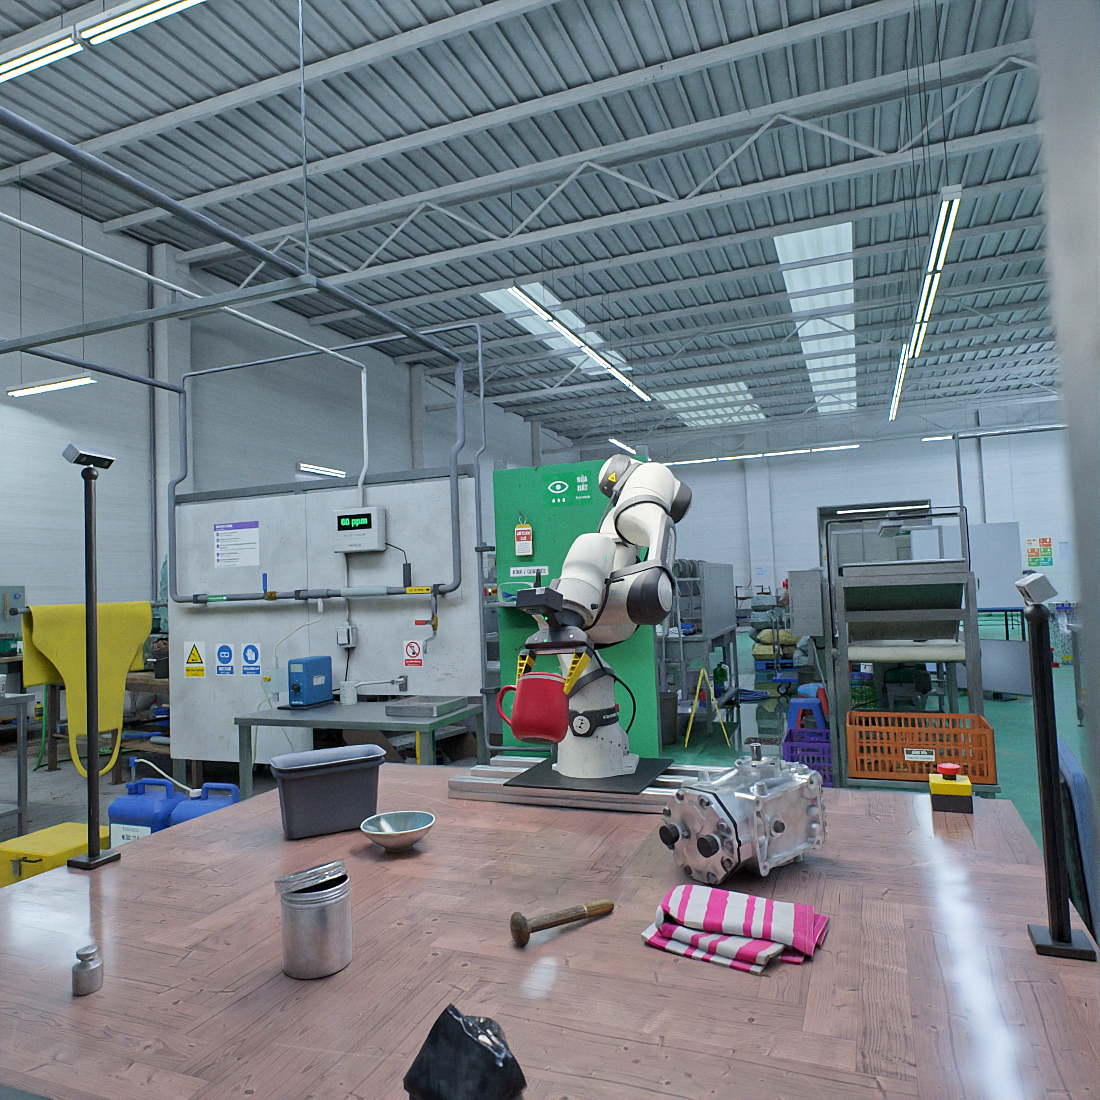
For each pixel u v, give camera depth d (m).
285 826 1.491
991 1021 0.792
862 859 1.253
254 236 9.877
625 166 8.620
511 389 18.799
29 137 1.559
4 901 1.222
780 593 23.615
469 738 5.434
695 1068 0.735
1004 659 8.013
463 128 7.839
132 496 9.842
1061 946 0.917
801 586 4.616
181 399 3.758
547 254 11.202
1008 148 8.862
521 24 6.593
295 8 6.310
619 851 1.336
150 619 3.654
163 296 10.221
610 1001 0.859
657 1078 0.723
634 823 1.487
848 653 4.451
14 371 8.539
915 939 0.974
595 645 1.723
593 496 2.962
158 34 6.538
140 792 3.337
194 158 8.338
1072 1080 0.696
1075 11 0.095
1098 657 0.101
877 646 4.429
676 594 6.858
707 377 18.339
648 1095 0.699
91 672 1.397
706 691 6.792
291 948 0.941
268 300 9.848
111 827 3.275
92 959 0.935
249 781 3.024
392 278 11.837
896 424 22.588
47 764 6.694
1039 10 0.111
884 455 22.679
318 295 12.391
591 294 12.790
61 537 8.935
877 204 10.085
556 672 2.994
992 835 1.340
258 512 3.543
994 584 8.561
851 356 16.902
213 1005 0.884
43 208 8.956
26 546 8.553
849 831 1.391
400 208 9.164
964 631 4.105
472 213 9.885
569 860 1.302
